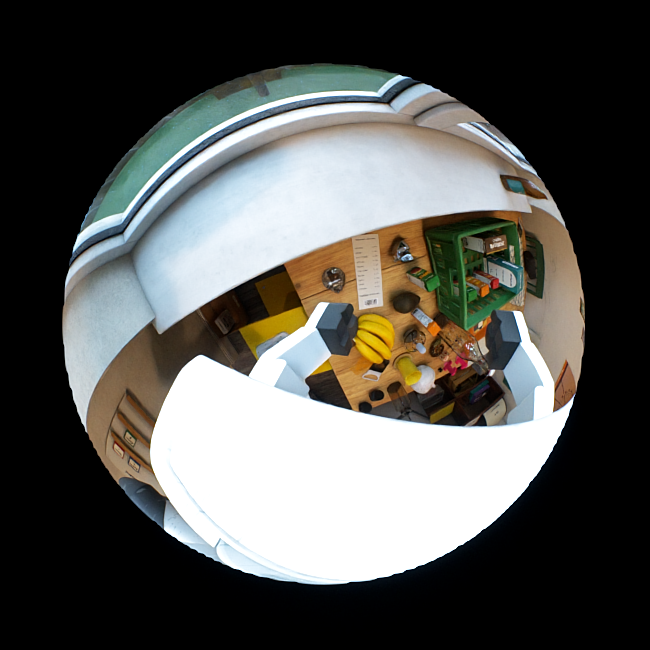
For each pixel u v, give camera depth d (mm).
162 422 52
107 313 149
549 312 476
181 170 141
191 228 232
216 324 1273
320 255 510
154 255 236
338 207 250
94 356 96
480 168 187
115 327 168
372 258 525
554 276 336
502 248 389
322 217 255
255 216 243
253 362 1553
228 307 1303
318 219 256
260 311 1350
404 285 572
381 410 1328
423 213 257
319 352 81
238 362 1541
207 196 212
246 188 219
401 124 163
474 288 464
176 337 874
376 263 533
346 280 550
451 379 1681
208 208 222
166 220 212
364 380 744
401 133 176
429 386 662
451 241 375
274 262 280
